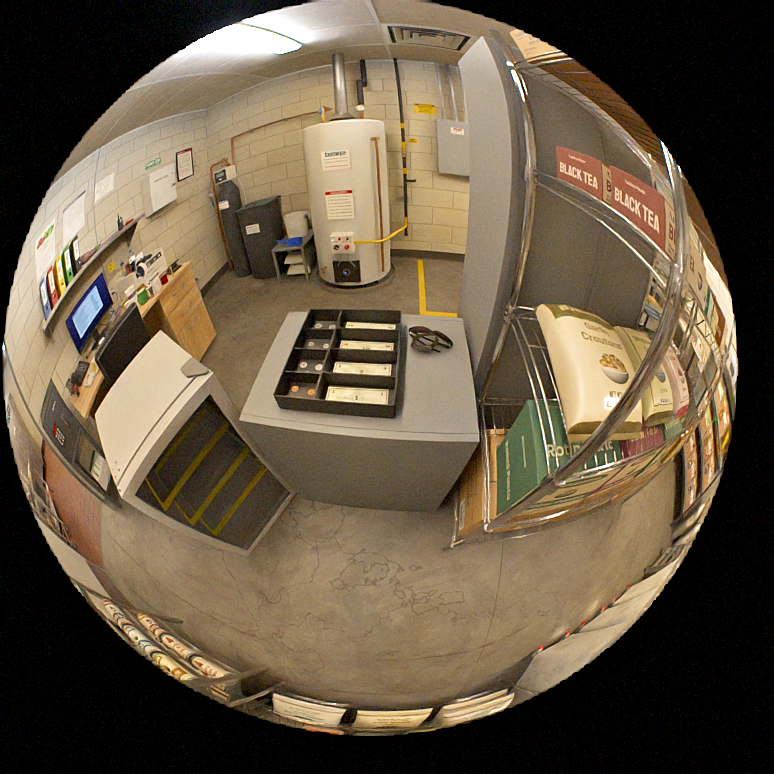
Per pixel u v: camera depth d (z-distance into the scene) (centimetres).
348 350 78.4
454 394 72.0
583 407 30.8
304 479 96.4
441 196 222.4
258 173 212.8
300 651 55.9
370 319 92.1
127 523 87.5
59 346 58.7
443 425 65.9
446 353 82.2
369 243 208.0
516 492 49.2
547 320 46.4
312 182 172.4
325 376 73.8
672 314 7.9
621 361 32.6
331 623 73.3
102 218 74.5
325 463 80.9
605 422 20.4
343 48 57.0
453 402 70.3
